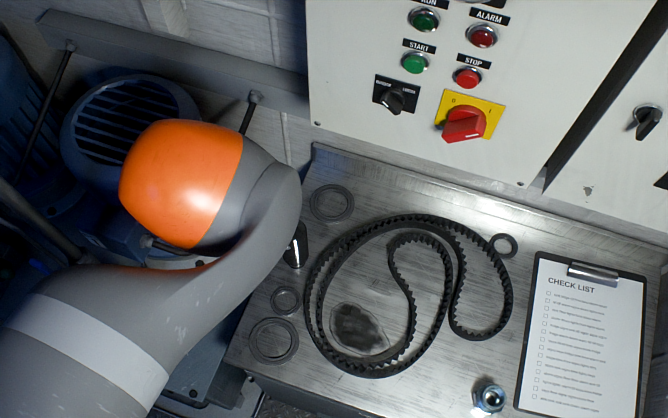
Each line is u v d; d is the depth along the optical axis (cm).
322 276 102.3
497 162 67.8
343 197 110.2
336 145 108.4
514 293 101.6
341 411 121.3
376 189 111.3
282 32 84.0
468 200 107.0
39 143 104.8
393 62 58.2
